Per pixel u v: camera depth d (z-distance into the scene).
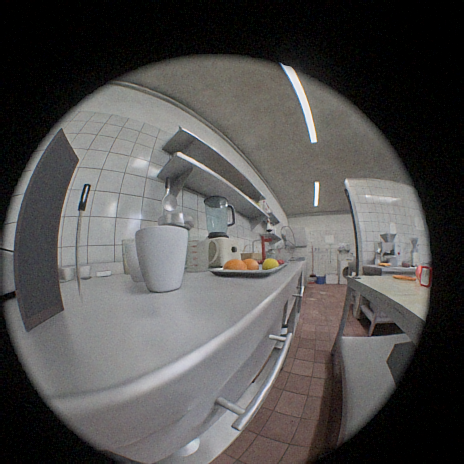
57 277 0.054
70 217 0.308
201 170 0.652
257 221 1.605
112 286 0.187
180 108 0.617
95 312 0.071
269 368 0.653
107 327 0.054
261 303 0.101
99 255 0.457
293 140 1.080
